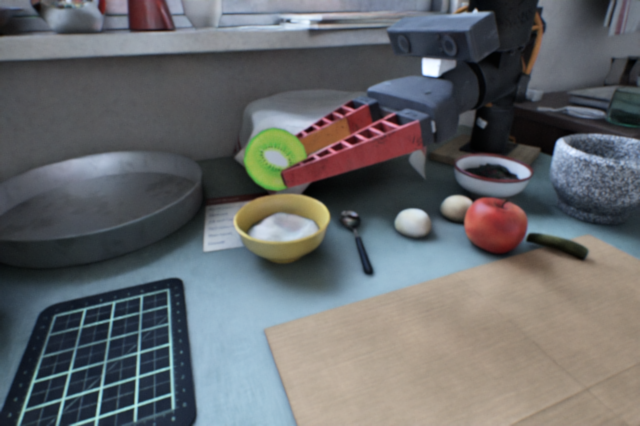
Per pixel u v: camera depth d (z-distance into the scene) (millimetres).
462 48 308
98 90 647
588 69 1064
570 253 418
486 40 299
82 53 508
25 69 597
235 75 719
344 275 402
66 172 611
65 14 507
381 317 341
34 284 394
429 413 259
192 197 508
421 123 308
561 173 491
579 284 379
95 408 267
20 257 410
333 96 692
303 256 434
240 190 596
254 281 394
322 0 776
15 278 403
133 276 404
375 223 499
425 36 340
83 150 680
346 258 429
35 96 618
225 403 272
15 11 506
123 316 347
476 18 296
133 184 612
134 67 651
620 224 490
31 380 288
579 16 965
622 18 894
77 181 625
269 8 746
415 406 264
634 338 316
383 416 258
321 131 369
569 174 479
